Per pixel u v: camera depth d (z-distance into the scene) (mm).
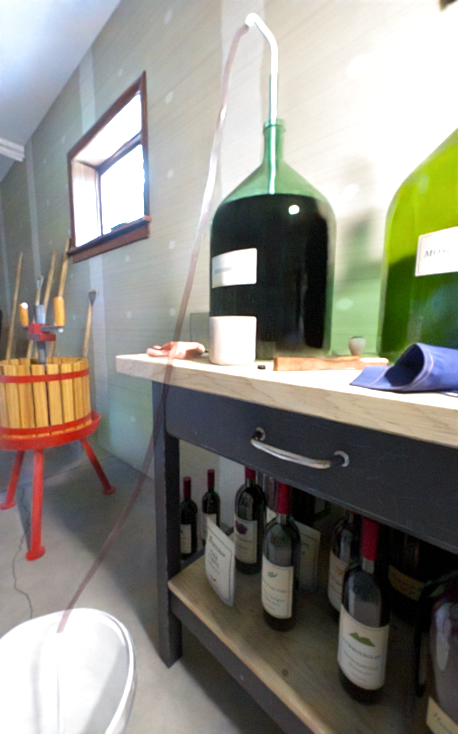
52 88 1983
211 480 1114
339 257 843
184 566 760
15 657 555
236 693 683
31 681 573
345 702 473
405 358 341
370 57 746
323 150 846
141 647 780
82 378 1242
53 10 1495
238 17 998
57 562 1059
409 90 697
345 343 854
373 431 345
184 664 741
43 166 2351
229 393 420
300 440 413
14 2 1460
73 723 605
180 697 675
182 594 662
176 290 1357
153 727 624
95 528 1240
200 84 1142
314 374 404
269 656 538
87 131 1769
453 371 276
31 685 572
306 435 406
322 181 856
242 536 704
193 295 1281
